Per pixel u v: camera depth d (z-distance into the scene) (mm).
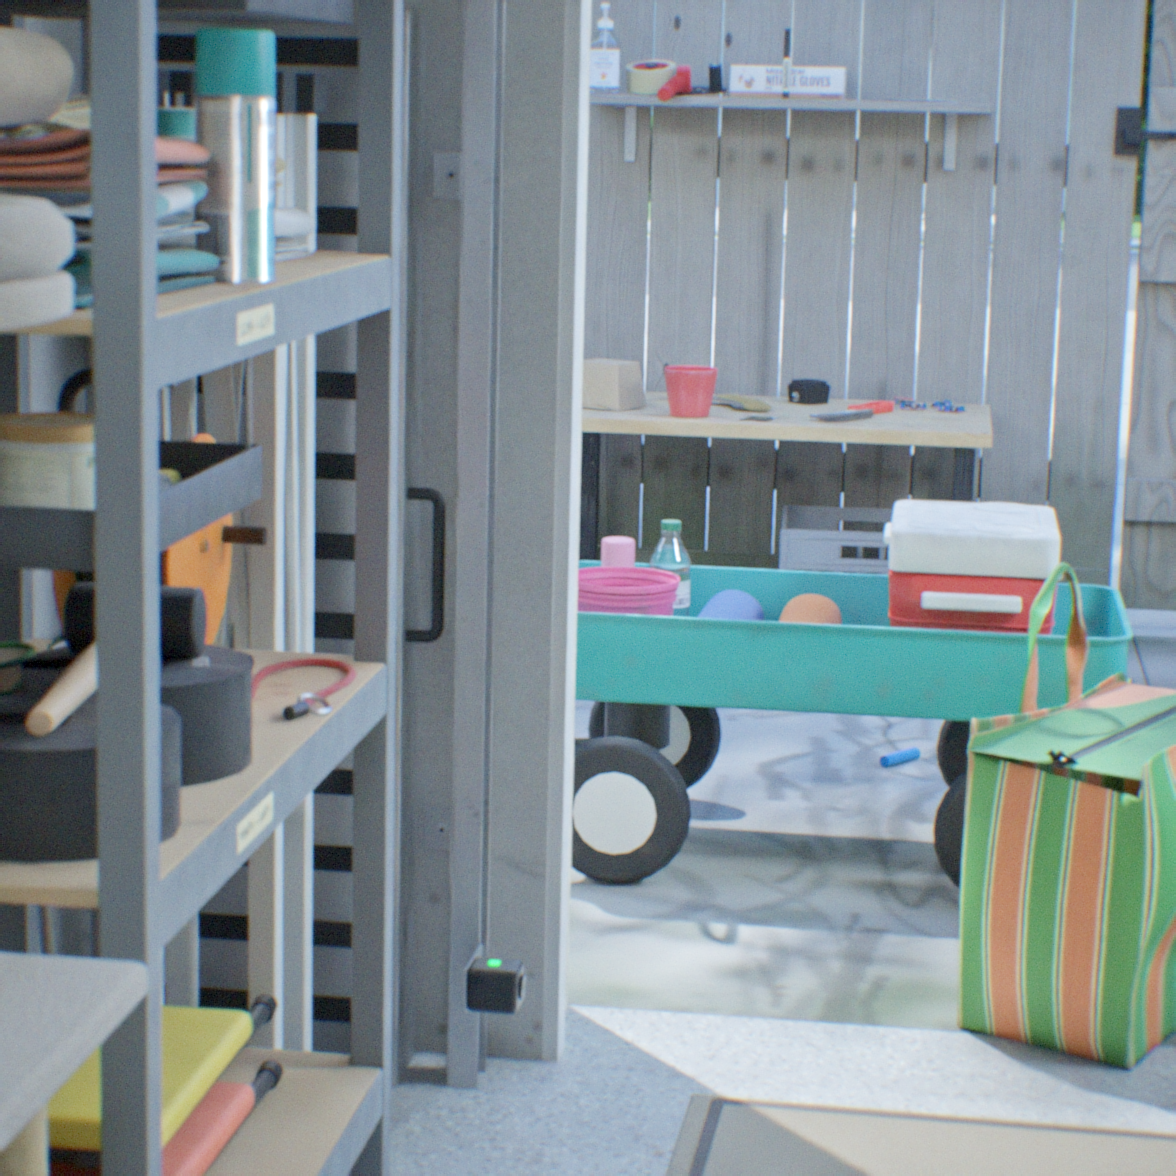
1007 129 5580
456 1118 2936
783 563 5340
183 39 2878
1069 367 5650
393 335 2568
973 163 5602
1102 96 5541
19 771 1907
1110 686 3537
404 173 2836
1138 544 5726
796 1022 3268
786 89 5454
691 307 5740
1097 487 5687
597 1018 3265
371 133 2527
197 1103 2328
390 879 2681
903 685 3748
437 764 3070
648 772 3767
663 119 5677
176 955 2937
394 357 2577
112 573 1806
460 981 3003
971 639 3723
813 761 4564
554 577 3013
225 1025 2400
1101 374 5643
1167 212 5560
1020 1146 2880
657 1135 2901
